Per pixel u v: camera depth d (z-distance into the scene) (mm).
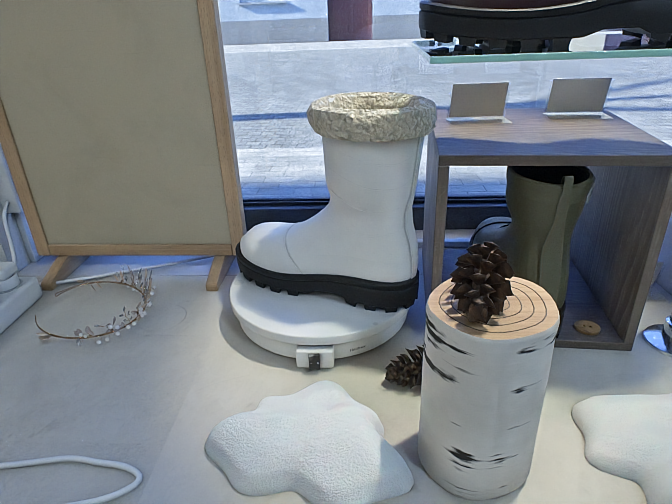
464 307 359
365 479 423
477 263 380
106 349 635
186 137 714
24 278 738
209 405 539
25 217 838
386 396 542
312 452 437
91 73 683
